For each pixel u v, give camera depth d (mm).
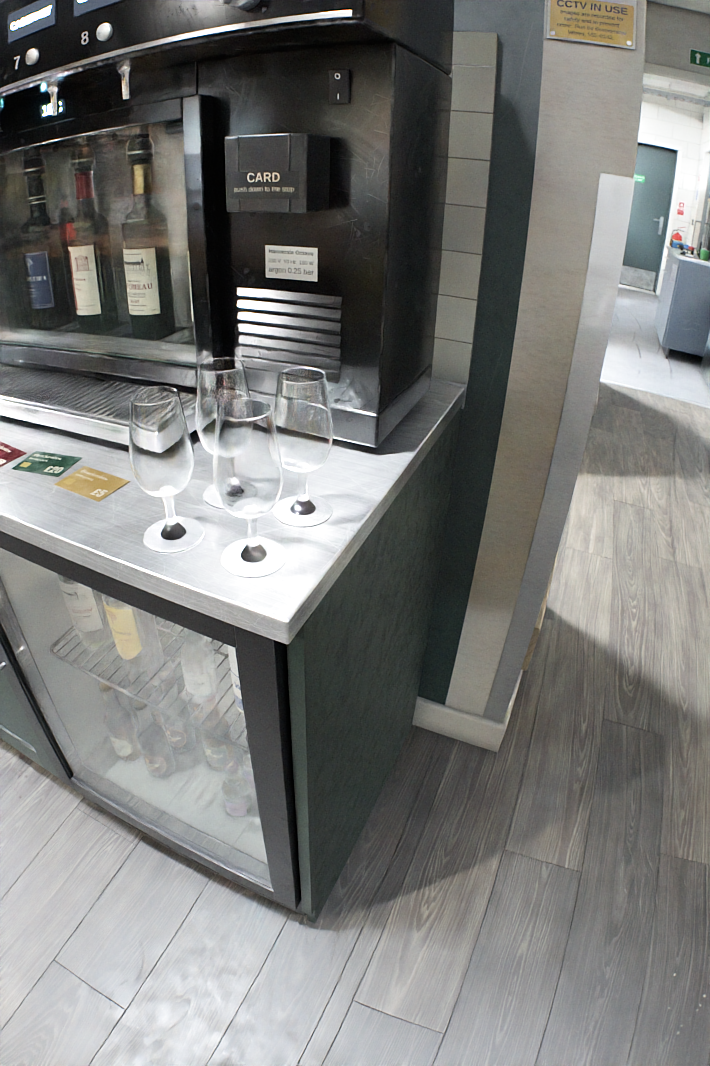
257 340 731
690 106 5581
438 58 586
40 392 831
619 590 1954
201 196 623
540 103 695
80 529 606
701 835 1167
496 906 1080
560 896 1086
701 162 5724
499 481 1058
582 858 1158
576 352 876
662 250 6936
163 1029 847
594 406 965
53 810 1236
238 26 441
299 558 572
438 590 1251
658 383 3876
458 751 1426
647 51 2442
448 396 933
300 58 515
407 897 1107
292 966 978
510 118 726
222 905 1083
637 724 1471
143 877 1121
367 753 1020
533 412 963
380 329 656
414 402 853
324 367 712
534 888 1108
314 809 774
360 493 675
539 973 945
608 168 706
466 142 765
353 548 617
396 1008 905
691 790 1278
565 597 1925
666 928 986
